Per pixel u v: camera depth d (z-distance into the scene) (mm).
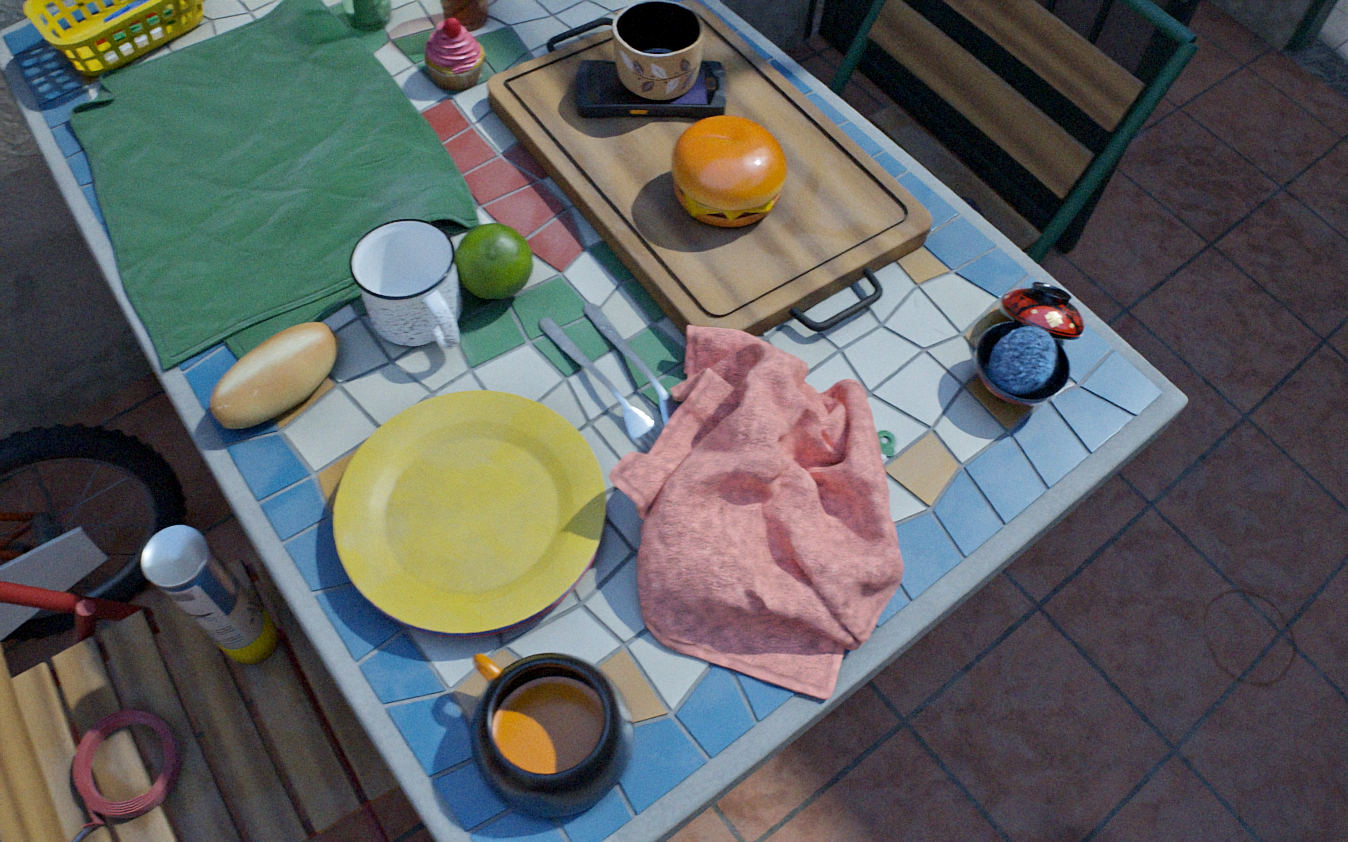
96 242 983
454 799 722
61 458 1311
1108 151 1218
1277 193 2131
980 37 1907
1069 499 874
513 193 1033
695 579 759
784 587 764
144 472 1402
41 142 1057
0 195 1342
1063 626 1589
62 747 997
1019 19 1256
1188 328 1917
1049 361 876
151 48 1128
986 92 1312
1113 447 902
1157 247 2025
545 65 1092
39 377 1611
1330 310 1961
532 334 940
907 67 1389
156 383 1761
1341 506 1721
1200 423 1803
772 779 1451
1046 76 1248
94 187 1020
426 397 902
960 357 945
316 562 814
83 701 1024
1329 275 2012
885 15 1395
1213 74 2336
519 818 717
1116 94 1189
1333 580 1644
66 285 1524
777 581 767
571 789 679
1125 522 1691
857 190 1013
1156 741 1494
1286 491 1734
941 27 1982
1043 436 903
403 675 769
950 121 2099
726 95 1079
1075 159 1246
